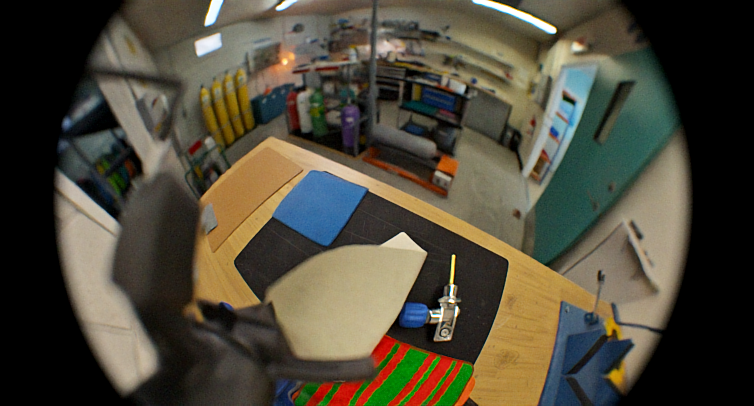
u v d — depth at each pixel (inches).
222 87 65.49
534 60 43.81
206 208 11.99
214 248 9.68
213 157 52.97
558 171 33.25
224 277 8.42
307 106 73.66
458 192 65.69
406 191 65.04
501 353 5.12
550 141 75.59
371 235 11.77
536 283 8.12
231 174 15.90
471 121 102.34
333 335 6.36
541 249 31.35
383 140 66.34
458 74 94.52
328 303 6.98
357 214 12.85
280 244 10.90
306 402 3.25
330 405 3.15
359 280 7.26
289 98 72.44
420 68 94.35
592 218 10.82
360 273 7.26
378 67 110.11
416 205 13.73
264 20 51.43
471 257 10.55
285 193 14.20
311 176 14.92
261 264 9.70
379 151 77.77
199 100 49.72
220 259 9.31
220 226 11.21
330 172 15.98
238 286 8.32
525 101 74.66
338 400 3.57
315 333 6.47
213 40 31.32
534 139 63.34
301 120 78.53
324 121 76.80
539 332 4.89
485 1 21.93
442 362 5.66
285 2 36.51
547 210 36.46
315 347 6.02
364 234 11.81
